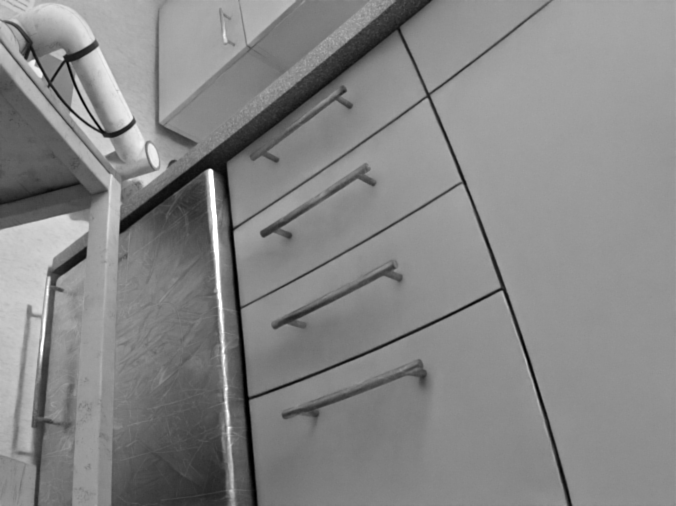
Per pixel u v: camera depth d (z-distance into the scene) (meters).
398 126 0.779
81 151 0.842
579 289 0.479
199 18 2.055
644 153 0.482
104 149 1.781
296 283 0.795
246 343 0.812
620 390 0.398
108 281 0.782
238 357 0.800
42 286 1.348
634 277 0.438
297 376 0.709
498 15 0.715
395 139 0.773
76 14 1.367
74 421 0.985
